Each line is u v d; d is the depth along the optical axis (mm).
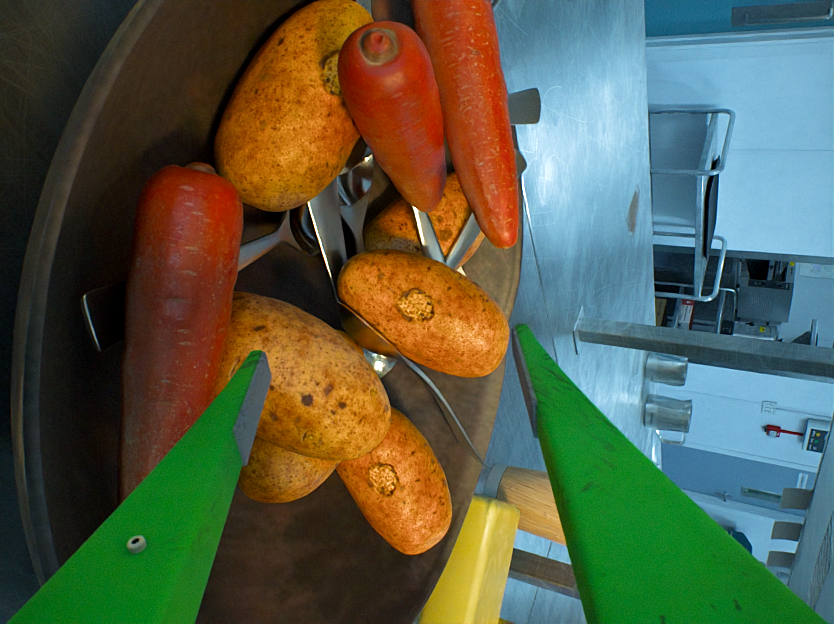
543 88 802
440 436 512
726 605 120
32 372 184
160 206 247
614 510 143
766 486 5771
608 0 1015
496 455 808
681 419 1816
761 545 6390
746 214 3757
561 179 911
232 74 324
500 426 808
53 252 186
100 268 275
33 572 291
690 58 3227
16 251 268
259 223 373
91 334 254
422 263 387
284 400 283
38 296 183
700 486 6176
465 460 511
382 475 407
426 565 459
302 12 313
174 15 249
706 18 3145
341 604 410
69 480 251
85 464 268
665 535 136
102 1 288
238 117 299
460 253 440
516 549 863
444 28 327
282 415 285
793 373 4531
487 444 520
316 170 304
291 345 290
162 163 302
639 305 1584
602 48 1017
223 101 328
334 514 442
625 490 148
